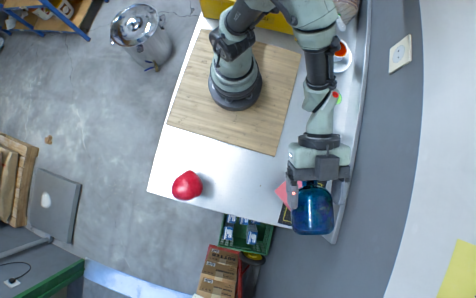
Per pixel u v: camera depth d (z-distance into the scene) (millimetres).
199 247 1480
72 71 1610
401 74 451
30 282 936
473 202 215
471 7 240
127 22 1271
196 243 1483
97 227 1482
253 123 670
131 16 1273
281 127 670
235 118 671
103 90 1593
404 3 456
